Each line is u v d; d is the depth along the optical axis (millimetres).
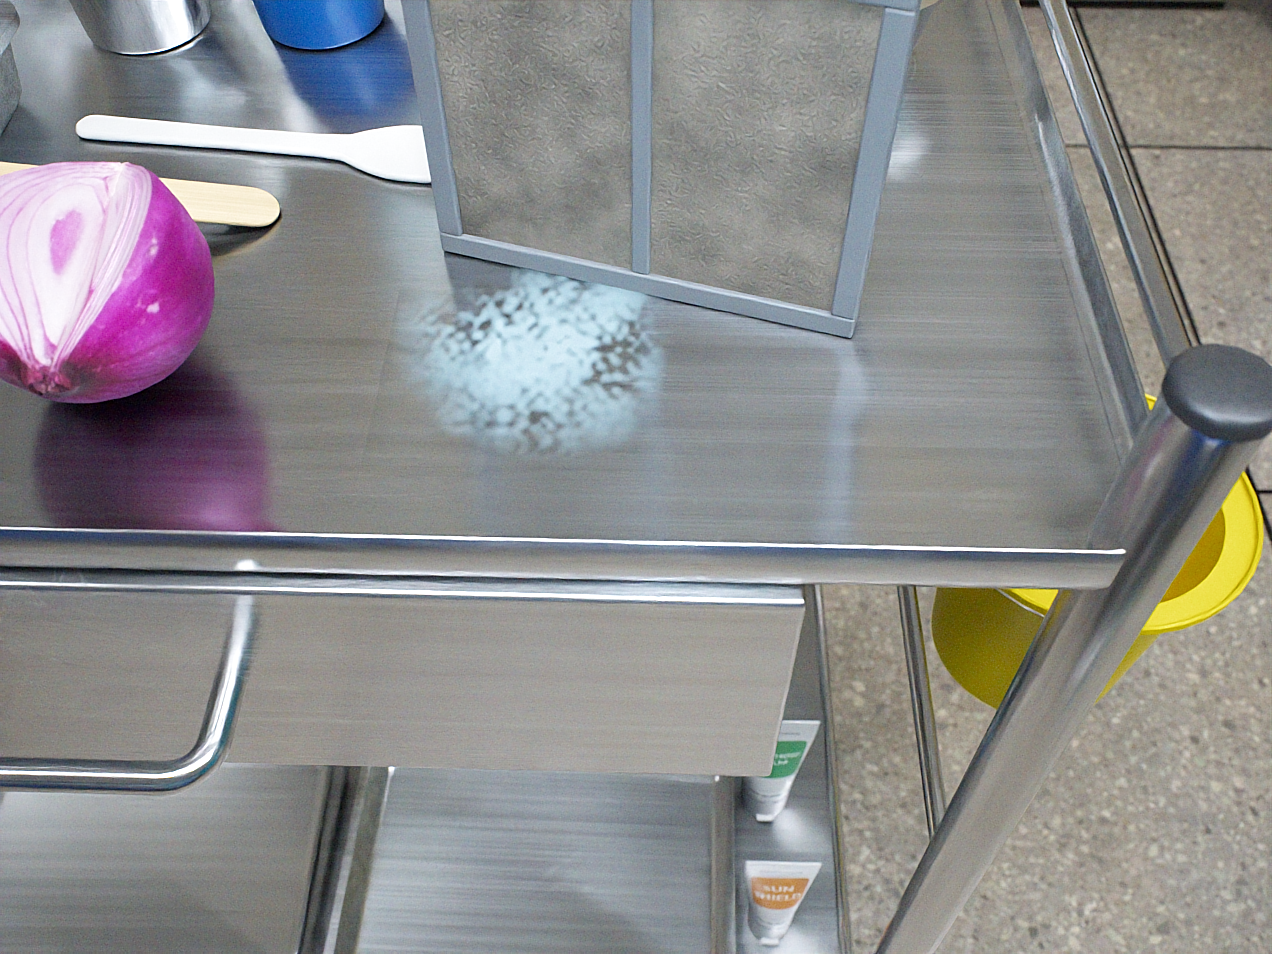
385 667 360
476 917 830
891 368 362
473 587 329
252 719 390
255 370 363
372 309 379
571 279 388
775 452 342
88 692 378
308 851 825
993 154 428
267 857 857
